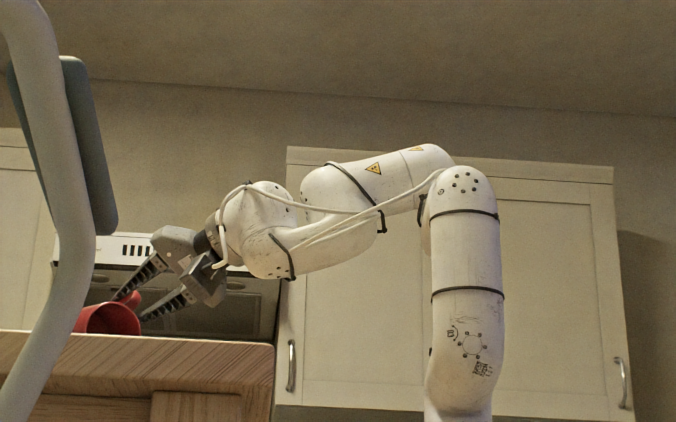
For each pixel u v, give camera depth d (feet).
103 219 2.304
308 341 10.328
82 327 4.932
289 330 10.333
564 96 12.681
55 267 9.937
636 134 12.845
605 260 10.916
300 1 11.288
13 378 2.213
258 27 11.686
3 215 10.640
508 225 11.029
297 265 4.691
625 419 10.218
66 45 12.053
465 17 11.452
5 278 10.362
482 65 12.188
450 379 4.180
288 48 11.999
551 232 11.034
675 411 11.406
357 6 11.336
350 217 4.689
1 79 12.488
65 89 1.882
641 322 11.811
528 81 12.436
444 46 11.899
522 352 10.452
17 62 1.774
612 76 12.312
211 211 11.977
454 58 12.086
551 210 11.143
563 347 10.507
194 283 4.652
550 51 11.932
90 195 2.209
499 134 12.697
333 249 4.683
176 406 2.524
